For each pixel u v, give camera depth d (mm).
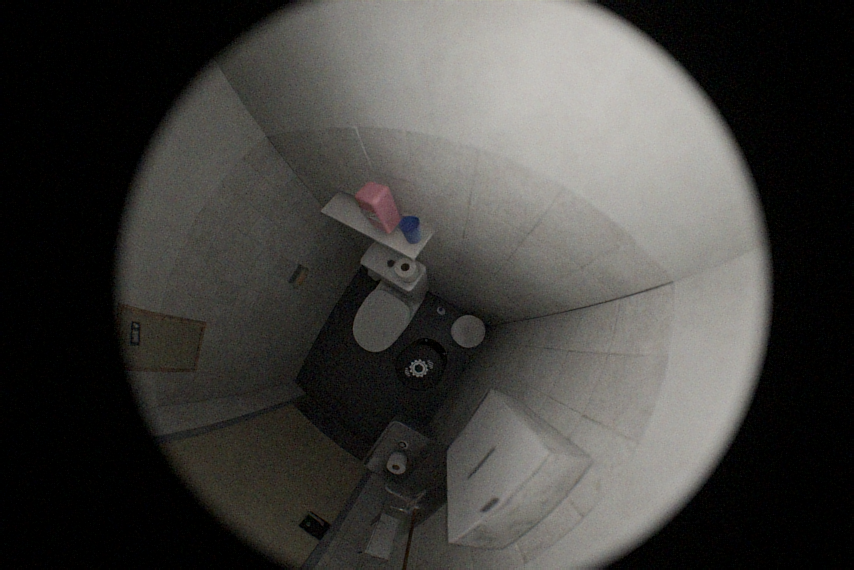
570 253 309
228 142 227
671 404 78
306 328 1365
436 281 1172
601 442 150
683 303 123
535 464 148
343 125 263
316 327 1507
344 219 563
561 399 320
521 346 735
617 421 151
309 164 499
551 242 319
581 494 98
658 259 160
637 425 112
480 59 88
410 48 87
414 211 507
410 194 433
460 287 994
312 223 959
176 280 225
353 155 363
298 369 1429
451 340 1571
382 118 224
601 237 225
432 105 175
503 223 357
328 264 1311
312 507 330
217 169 252
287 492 325
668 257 141
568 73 62
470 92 137
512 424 268
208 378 425
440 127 210
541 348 563
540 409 364
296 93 168
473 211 375
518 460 180
